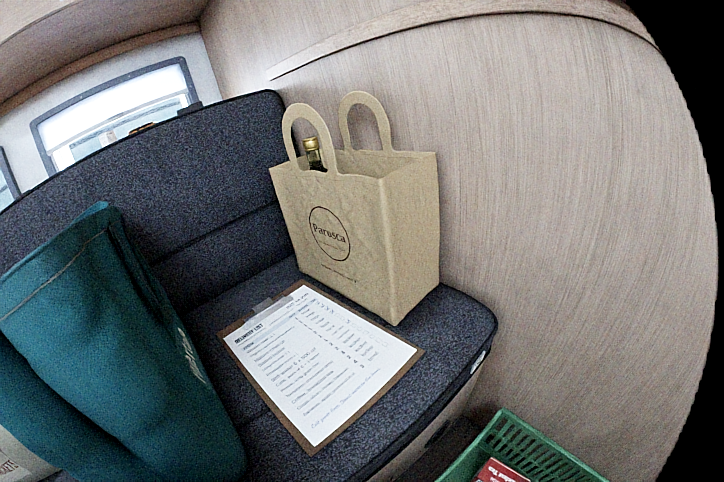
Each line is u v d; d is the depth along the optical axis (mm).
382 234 360
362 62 391
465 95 284
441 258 481
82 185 459
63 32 390
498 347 431
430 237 424
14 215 389
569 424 292
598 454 207
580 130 171
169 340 329
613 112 118
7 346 126
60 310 132
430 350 370
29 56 379
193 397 284
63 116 650
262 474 277
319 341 447
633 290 161
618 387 187
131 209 528
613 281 192
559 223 250
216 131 573
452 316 404
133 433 179
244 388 405
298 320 504
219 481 250
